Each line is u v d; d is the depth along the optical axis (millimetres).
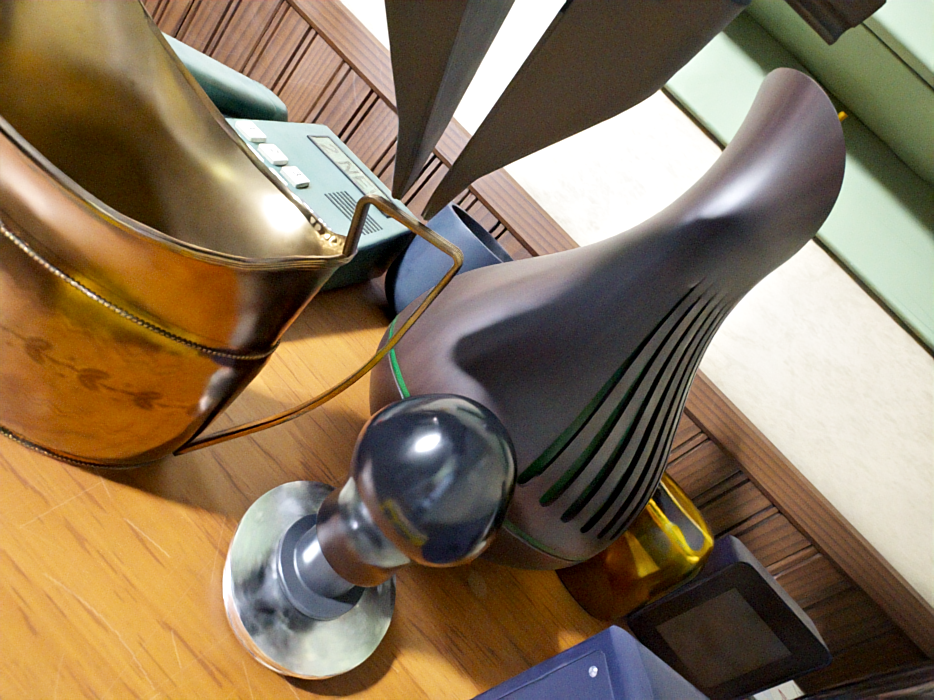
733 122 369
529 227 430
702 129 386
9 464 112
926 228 347
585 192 425
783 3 315
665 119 393
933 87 274
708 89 369
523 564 180
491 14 93
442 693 154
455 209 354
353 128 469
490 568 221
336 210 285
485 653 180
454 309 186
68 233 86
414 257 325
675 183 401
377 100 458
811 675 446
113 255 87
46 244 88
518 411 158
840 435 404
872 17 271
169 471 140
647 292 173
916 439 387
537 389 160
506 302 179
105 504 121
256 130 276
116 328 96
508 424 158
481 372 165
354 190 317
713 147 387
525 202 426
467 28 81
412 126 99
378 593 151
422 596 178
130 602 110
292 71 477
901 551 409
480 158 98
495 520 108
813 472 417
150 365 102
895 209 350
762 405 418
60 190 78
